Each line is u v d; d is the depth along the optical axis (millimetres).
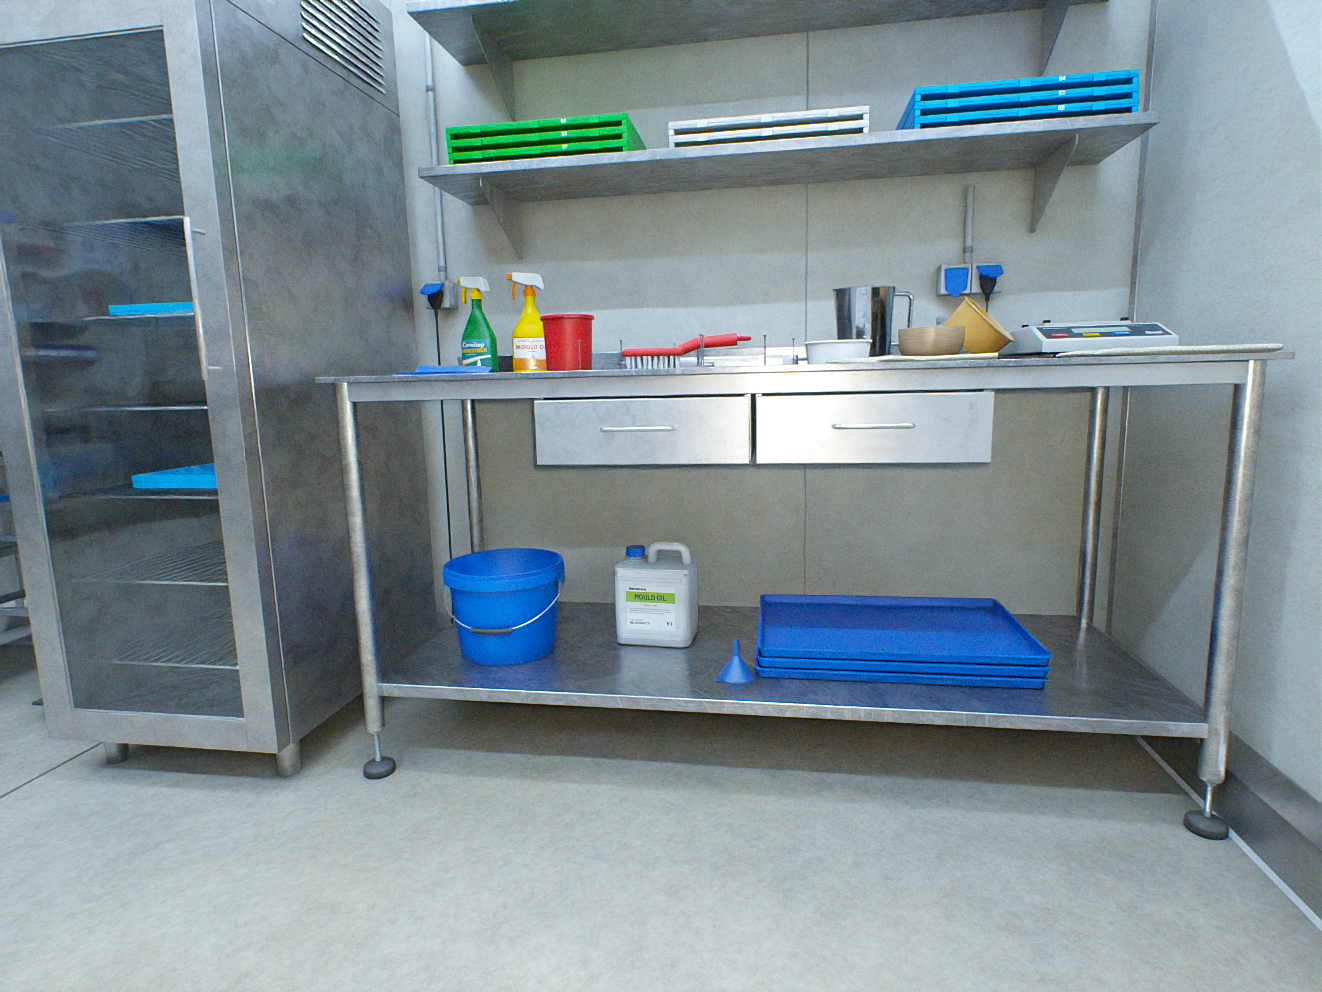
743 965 1112
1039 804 1505
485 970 1114
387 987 1087
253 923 1224
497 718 1949
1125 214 1886
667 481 2191
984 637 1694
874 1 1787
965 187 1937
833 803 1526
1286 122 1321
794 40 1949
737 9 1810
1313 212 1254
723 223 2051
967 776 1615
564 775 1659
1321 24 1236
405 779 1659
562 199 2106
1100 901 1227
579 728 1882
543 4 1763
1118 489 1974
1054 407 1985
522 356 1974
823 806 1516
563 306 2161
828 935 1167
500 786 1620
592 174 1858
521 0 1743
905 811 1492
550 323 1706
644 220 2084
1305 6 1274
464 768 1700
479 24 1847
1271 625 1359
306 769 1712
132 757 1788
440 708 2017
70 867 1379
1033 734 1794
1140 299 1861
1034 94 1606
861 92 1942
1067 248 1920
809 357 1662
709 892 1271
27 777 1707
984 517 2059
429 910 1244
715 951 1140
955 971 1091
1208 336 1563
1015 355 1803
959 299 1981
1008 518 2049
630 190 2024
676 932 1181
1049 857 1341
